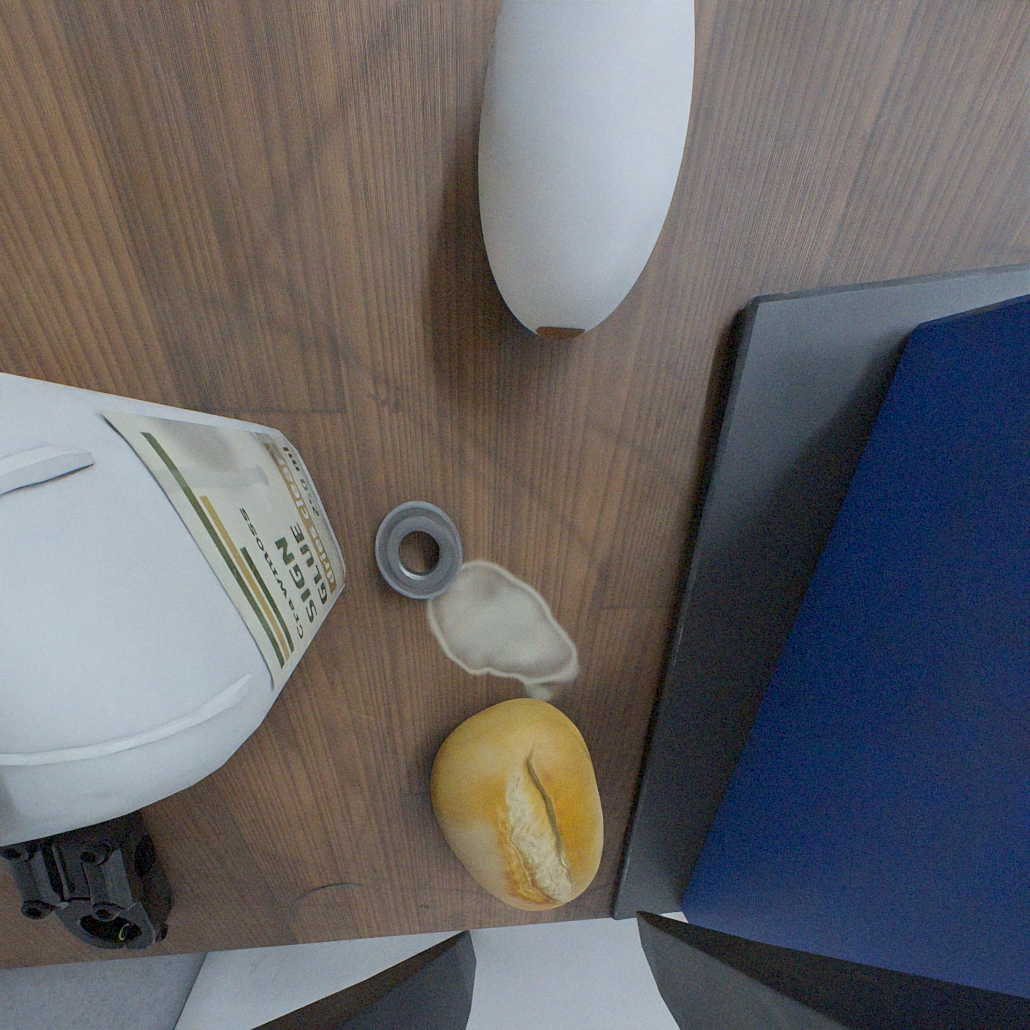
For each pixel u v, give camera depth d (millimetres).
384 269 107
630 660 186
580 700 196
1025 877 110
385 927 305
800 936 192
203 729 56
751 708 199
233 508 73
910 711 132
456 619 166
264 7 84
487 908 302
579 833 179
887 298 114
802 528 150
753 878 220
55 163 93
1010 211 111
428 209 102
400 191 100
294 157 95
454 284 110
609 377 125
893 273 117
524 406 127
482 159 83
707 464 139
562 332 101
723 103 96
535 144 75
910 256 115
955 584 116
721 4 89
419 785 221
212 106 90
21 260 101
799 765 179
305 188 98
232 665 62
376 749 203
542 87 71
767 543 152
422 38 88
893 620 133
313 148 95
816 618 161
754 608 167
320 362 117
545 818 171
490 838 169
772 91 96
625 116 72
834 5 90
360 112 93
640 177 77
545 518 147
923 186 107
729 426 129
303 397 121
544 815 170
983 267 117
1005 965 117
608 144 74
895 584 131
